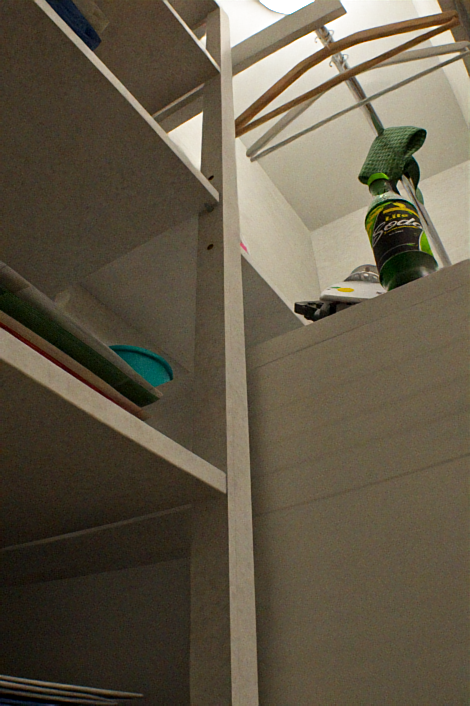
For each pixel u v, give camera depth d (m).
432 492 0.383
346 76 0.838
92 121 0.542
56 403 0.314
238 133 0.925
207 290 0.561
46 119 0.536
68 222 0.647
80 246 0.678
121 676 0.441
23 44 0.468
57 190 0.609
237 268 0.594
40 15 0.447
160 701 0.408
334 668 0.352
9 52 0.473
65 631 0.502
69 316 0.365
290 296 2.016
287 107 0.885
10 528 0.485
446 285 0.467
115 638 0.467
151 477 0.392
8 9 0.439
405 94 2.046
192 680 0.347
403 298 0.487
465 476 0.374
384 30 0.846
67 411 0.320
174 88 0.866
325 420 0.468
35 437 0.345
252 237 1.902
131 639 0.457
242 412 0.485
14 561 0.521
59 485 0.404
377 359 0.470
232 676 0.336
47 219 0.642
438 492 0.380
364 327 0.496
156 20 0.770
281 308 1.074
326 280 2.402
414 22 0.810
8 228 0.649
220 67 0.860
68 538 0.495
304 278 2.253
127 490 0.410
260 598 0.414
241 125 0.940
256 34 1.000
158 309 1.070
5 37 0.461
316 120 2.151
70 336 0.361
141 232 0.664
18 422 0.331
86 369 0.372
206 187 0.616
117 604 0.486
